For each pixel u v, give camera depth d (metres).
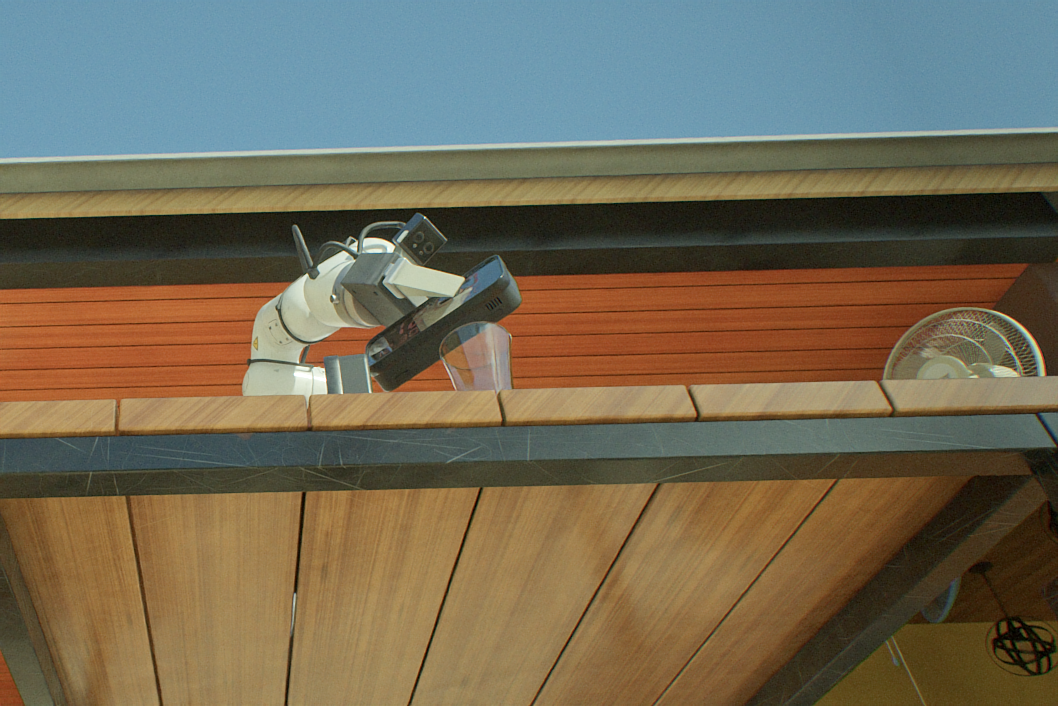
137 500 0.740
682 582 0.850
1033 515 4.636
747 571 0.836
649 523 0.775
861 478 0.730
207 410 0.680
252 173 2.608
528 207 2.695
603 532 0.784
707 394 0.680
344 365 0.764
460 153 2.586
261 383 1.347
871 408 0.669
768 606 0.887
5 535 0.760
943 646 5.581
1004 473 0.672
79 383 3.079
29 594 0.850
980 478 0.721
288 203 2.575
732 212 2.664
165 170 2.606
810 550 0.811
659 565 0.826
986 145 2.593
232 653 0.947
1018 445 0.653
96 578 0.830
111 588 0.844
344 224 2.668
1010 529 0.728
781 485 0.736
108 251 2.622
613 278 2.760
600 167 2.604
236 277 2.654
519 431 0.669
